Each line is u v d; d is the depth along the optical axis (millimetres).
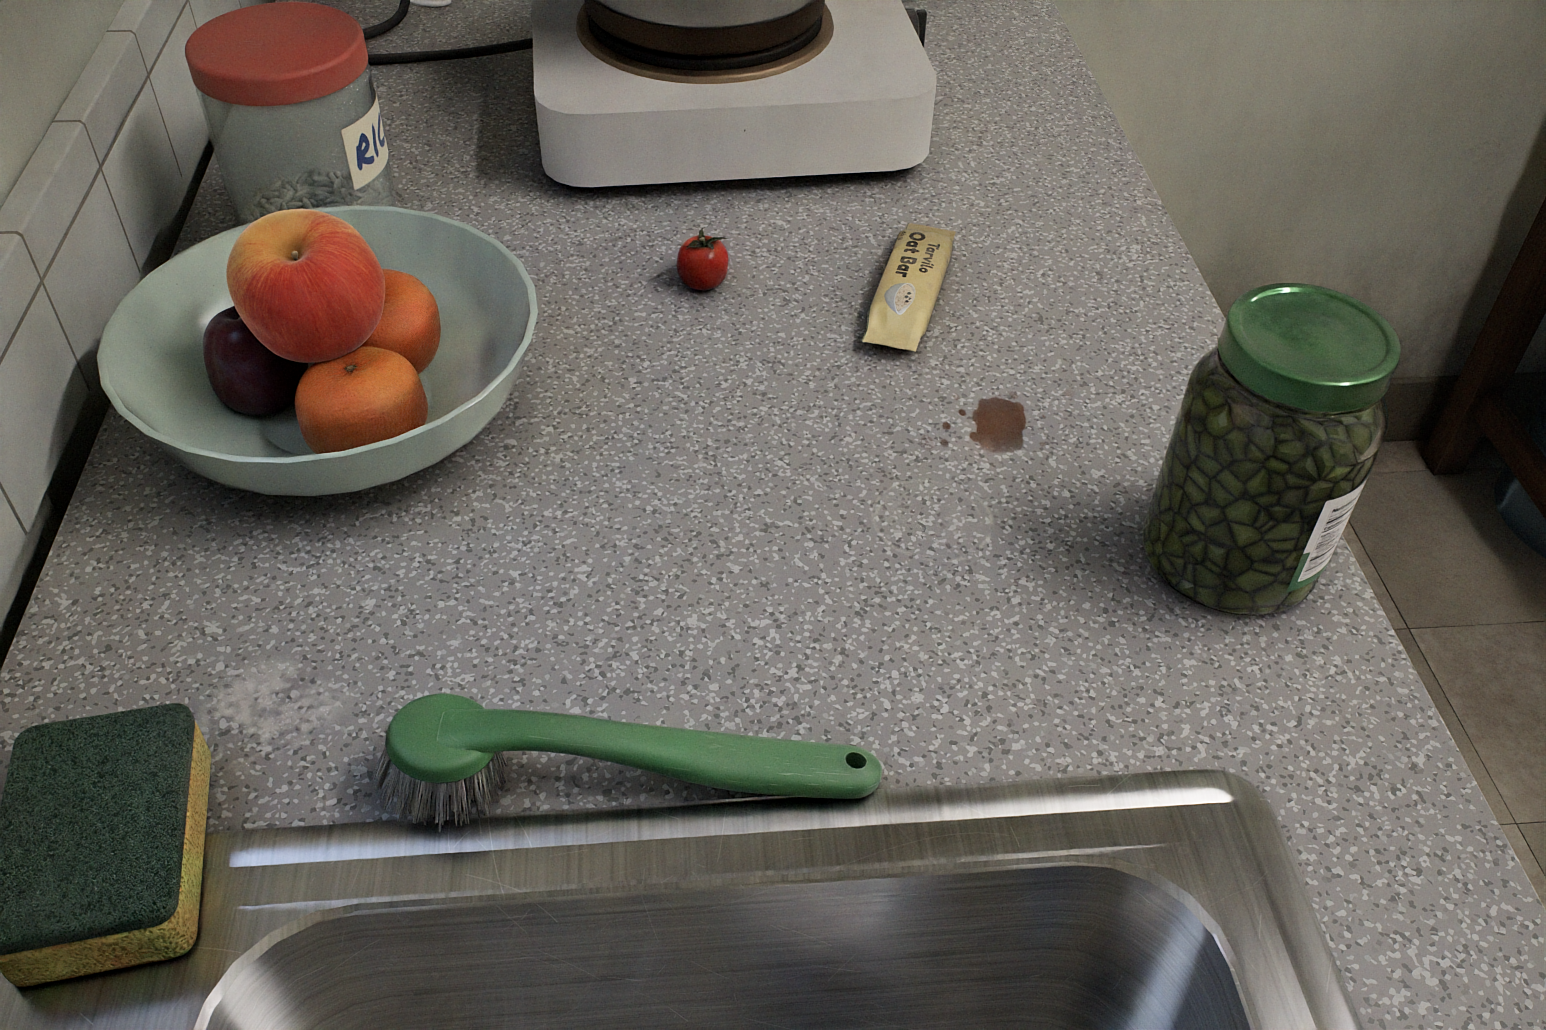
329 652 591
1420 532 1944
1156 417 718
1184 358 755
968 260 820
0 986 477
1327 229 1807
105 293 736
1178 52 1606
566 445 691
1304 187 1757
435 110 937
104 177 742
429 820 528
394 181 870
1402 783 555
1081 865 525
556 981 546
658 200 860
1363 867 526
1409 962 498
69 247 694
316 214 634
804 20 856
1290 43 1611
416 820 528
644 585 624
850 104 833
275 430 684
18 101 685
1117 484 680
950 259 820
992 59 1012
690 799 541
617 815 531
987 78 990
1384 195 1777
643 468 680
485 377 699
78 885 470
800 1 844
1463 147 1736
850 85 846
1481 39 1630
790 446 695
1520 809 1611
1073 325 775
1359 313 561
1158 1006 549
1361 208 1788
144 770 504
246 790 540
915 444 698
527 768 550
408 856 517
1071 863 525
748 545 643
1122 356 755
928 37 1036
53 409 667
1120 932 546
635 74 849
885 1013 587
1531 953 502
